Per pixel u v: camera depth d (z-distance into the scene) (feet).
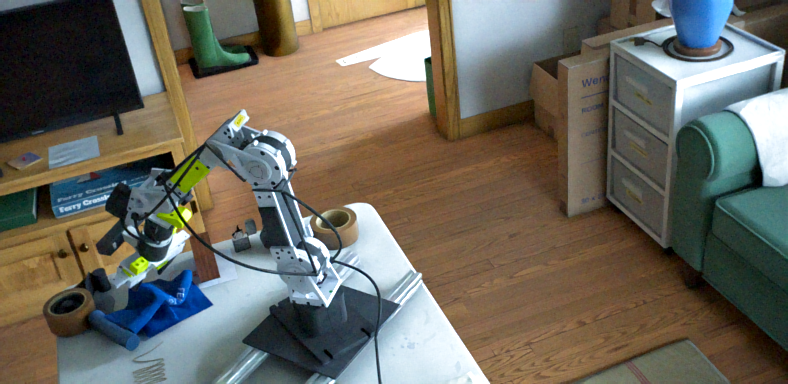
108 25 9.384
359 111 13.688
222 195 11.965
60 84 9.506
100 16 9.309
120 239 5.639
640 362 8.398
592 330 8.898
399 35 16.170
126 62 9.645
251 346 5.467
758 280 7.965
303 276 5.198
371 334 5.381
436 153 12.308
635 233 10.213
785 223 7.741
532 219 10.681
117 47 9.531
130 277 5.591
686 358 8.378
